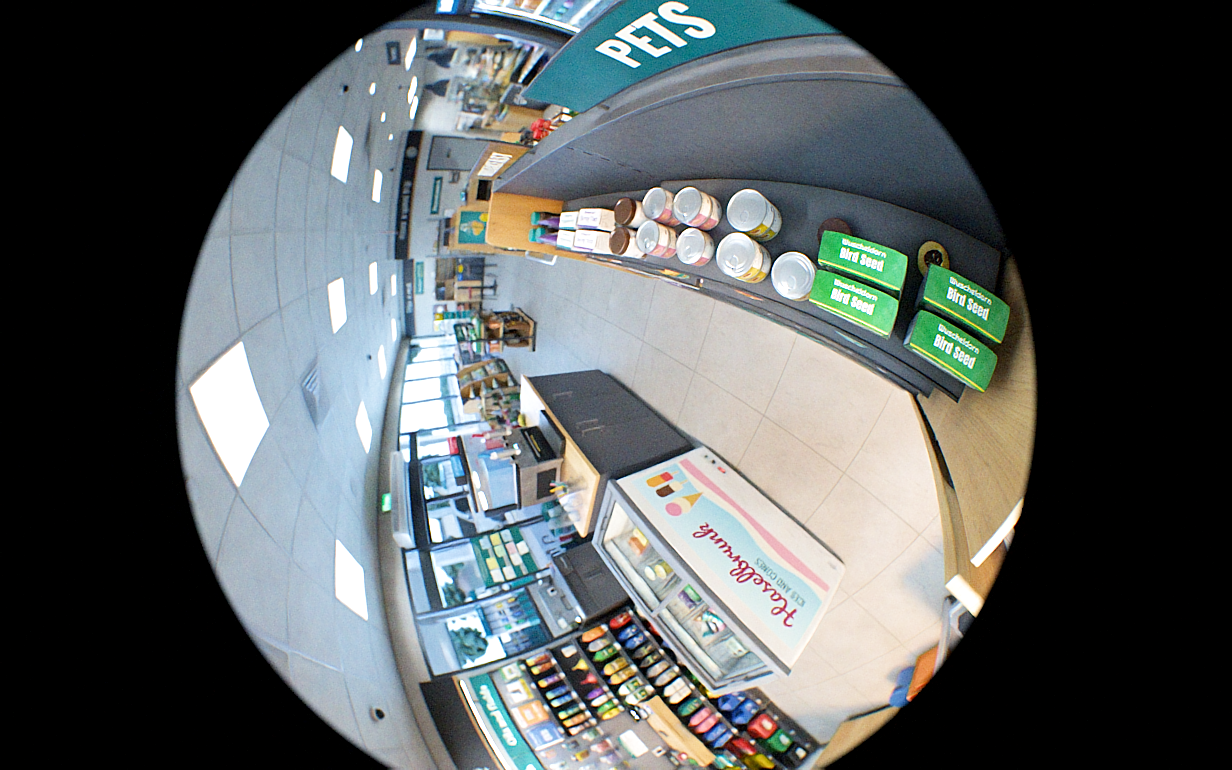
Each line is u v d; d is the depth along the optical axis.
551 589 2.657
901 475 0.824
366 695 0.666
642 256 0.772
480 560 2.707
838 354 1.094
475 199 5.188
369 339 3.791
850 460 1.075
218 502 0.325
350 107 1.029
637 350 2.430
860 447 1.027
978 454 0.113
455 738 0.920
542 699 1.379
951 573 0.074
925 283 0.154
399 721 0.740
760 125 0.224
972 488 0.103
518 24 0.700
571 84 0.241
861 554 0.968
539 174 0.720
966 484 0.117
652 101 0.243
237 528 0.405
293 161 0.648
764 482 1.544
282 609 0.477
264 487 0.731
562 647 2.057
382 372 4.720
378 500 2.979
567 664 1.899
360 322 3.234
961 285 0.111
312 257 1.433
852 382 1.047
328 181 1.315
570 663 1.914
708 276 0.582
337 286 2.166
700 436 1.965
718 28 0.090
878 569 0.858
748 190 0.382
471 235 3.127
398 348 7.174
